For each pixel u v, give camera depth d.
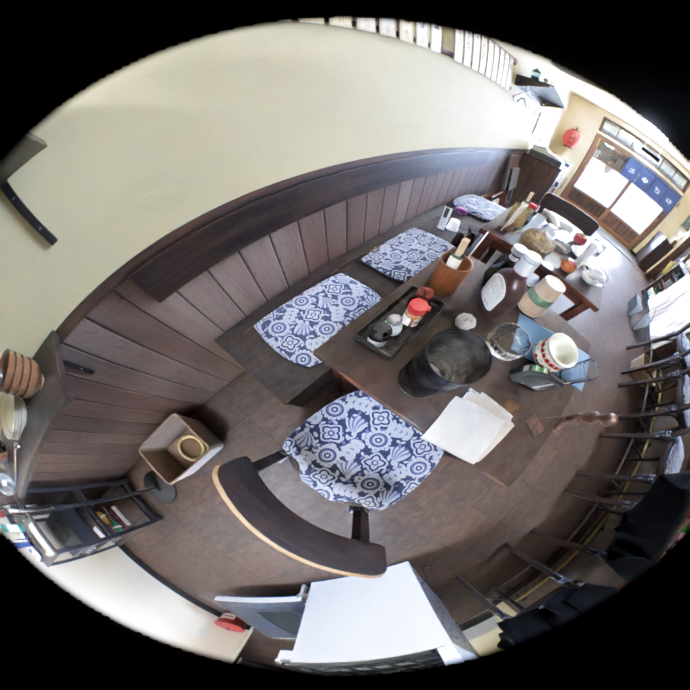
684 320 0.708
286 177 0.481
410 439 0.647
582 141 1.002
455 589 0.595
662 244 1.145
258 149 0.351
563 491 0.856
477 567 0.681
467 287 0.613
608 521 0.505
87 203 0.196
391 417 0.676
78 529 0.308
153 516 0.779
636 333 1.326
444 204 1.238
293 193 0.529
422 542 0.820
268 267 0.758
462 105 0.426
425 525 0.870
